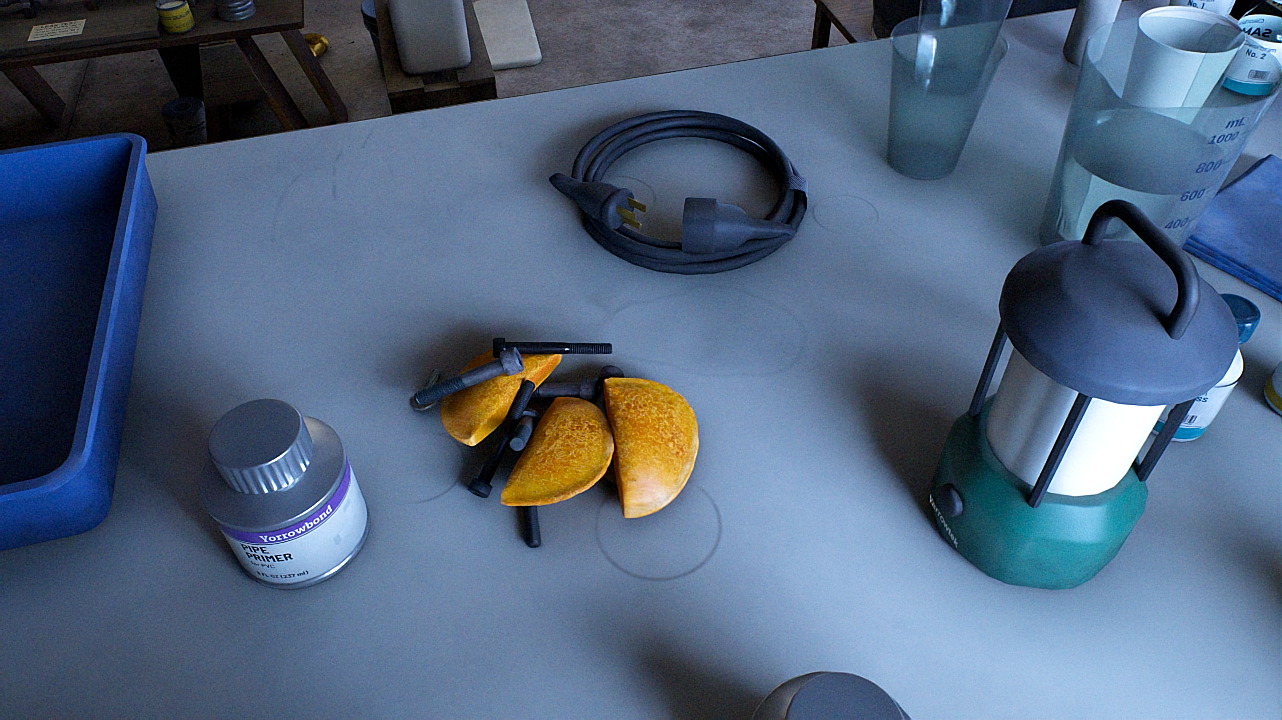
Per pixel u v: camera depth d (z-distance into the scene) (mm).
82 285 701
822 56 915
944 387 613
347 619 509
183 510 561
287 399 621
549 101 870
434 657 492
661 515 550
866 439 585
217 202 774
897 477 564
